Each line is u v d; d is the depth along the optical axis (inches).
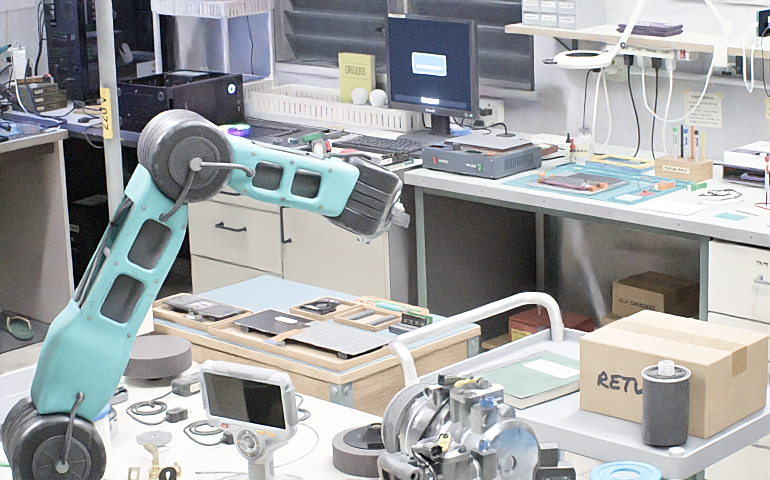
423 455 95.12
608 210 180.79
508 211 217.65
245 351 133.67
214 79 229.91
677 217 175.11
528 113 219.84
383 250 202.74
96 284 80.82
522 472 104.36
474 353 137.41
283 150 84.83
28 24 260.38
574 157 201.27
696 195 184.15
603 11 207.20
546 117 217.93
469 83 211.12
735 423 114.69
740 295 171.61
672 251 208.46
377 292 204.86
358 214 84.33
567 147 202.78
